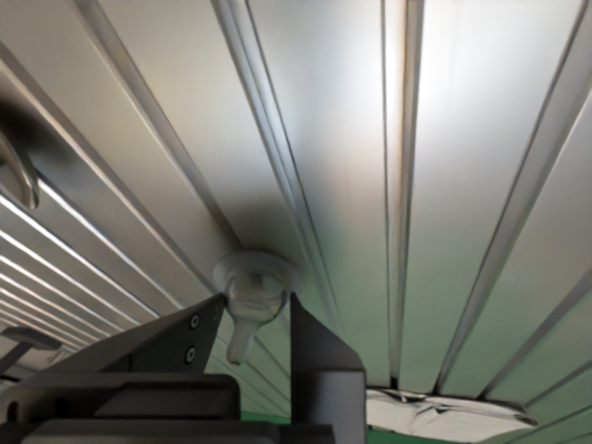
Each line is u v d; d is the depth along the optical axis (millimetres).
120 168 98
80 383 50
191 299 174
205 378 52
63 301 219
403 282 123
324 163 82
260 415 514
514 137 67
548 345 141
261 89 79
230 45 63
